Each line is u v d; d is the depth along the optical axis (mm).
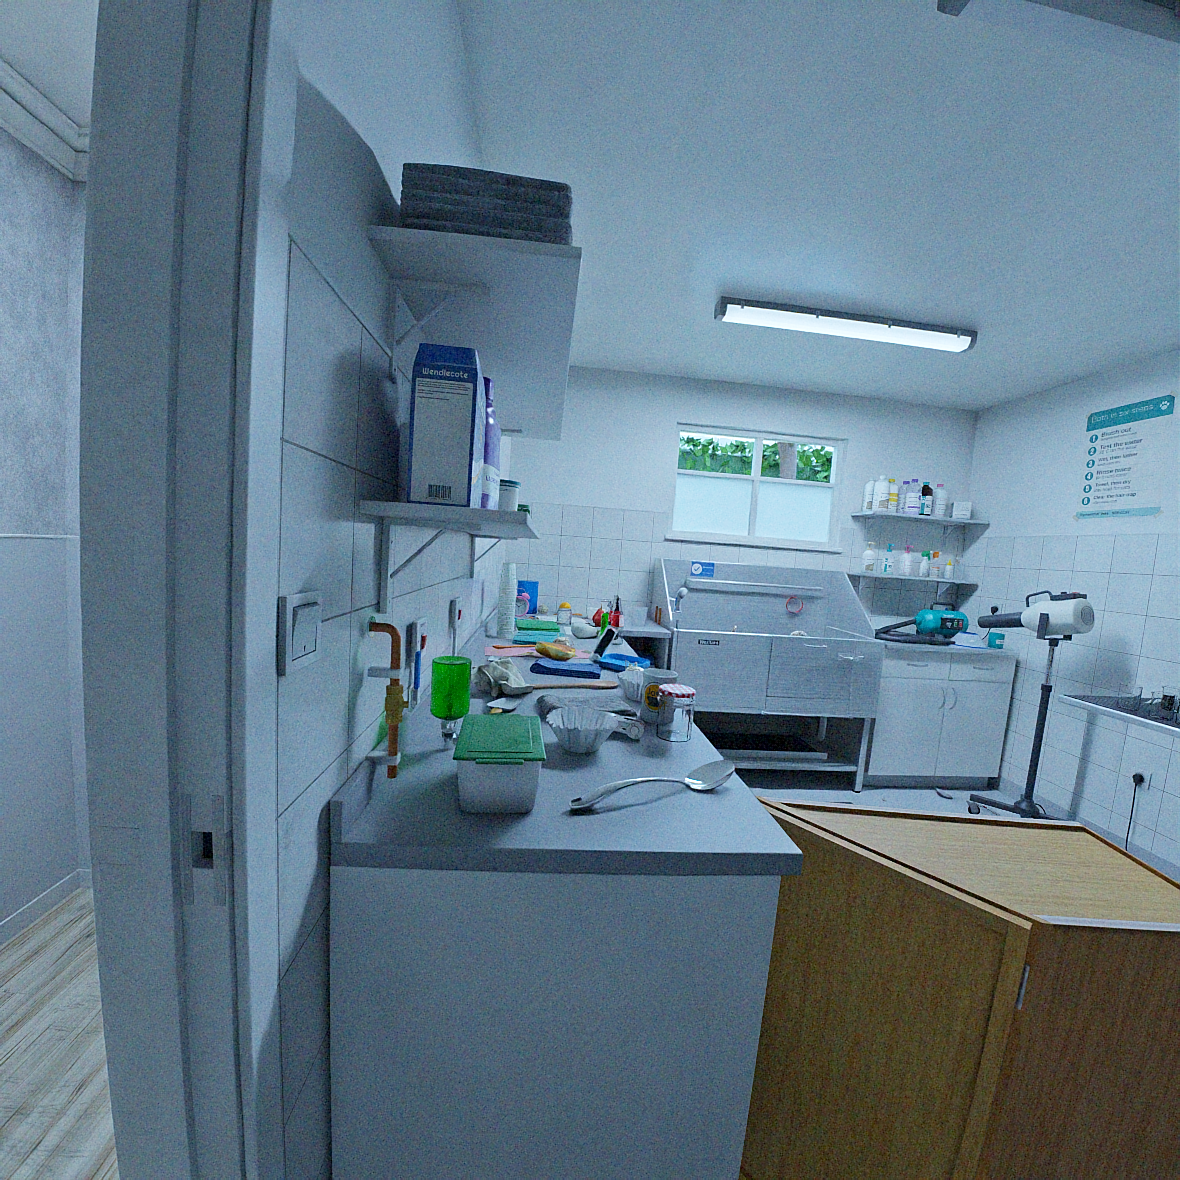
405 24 756
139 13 389
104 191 400
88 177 404
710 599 3412
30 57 1183
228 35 396
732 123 1318
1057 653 2808
